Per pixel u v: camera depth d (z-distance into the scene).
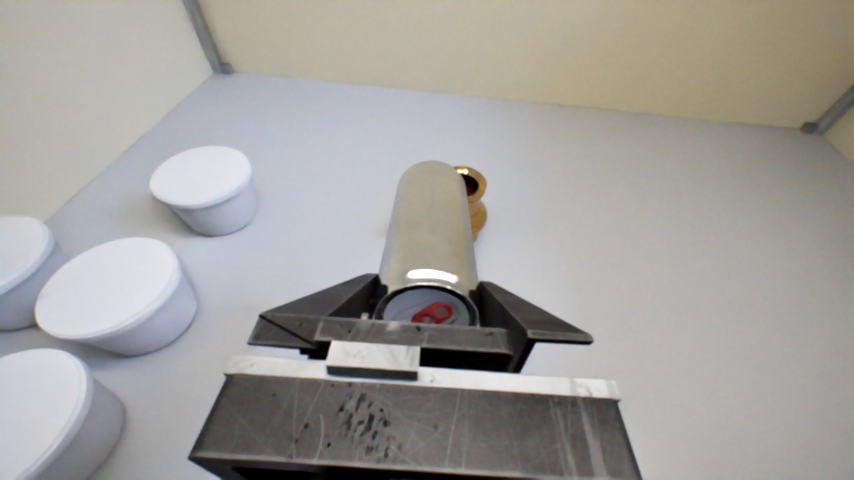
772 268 0.491
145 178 0.542
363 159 0.601
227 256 0.455
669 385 0.377
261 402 0.080
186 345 0.377
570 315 0.426
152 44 0.610
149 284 0.333
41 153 0.463
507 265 0.470
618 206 0.558
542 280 0.457
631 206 0.560
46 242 0.362
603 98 0.742
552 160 0.628
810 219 0.563
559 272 0.467
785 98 0.704
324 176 0.567
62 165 0.490
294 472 0.121
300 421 0.078
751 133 0.726
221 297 0.416
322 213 0.514
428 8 0.647
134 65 0.581
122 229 0.475
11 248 0.352
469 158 0.619
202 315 0.400
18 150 0.438
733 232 0.534
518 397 0.084
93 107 0.523
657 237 0.519
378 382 0.085
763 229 0.542
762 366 0.397
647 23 0.629
